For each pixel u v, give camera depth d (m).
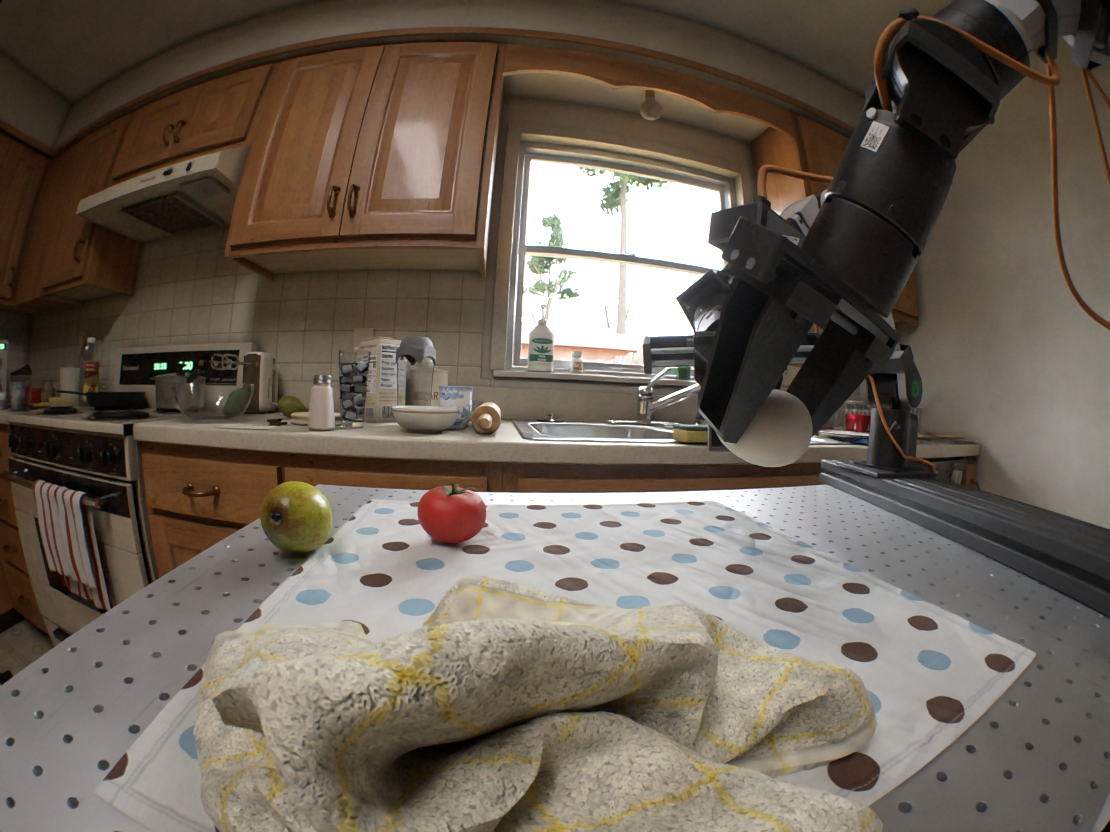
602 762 0.083
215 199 0.945
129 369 1.056
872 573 0.261
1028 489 0.729
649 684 0.106
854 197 0.138
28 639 0.508
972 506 0.279
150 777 0.055
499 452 0.729
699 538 0.376
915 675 0.128
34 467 0.514
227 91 0.839
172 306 1.146
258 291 1.205
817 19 0.828
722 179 1.471
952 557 0.257
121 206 0.766
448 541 0.330
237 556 0.252
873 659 0.153
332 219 0.941
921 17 0.073
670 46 1.024
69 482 0.548
